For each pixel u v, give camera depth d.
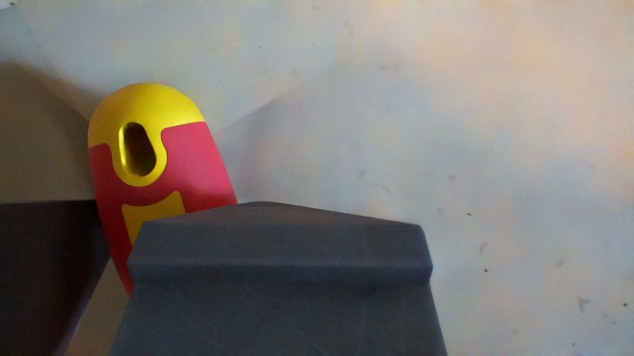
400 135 0.145
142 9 0.138
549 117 0.147
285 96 0.142
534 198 0.148
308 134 0.143
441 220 0.146
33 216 0.092
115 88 0.139
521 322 0.149
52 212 0.099
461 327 0.148
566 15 0.147
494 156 0.147
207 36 0.140
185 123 0.113
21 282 0.088
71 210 0.107
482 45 0.145
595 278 0.150
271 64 0.141
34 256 0.092
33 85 0.137
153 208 0.107
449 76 0.145
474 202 0.147
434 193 0.146
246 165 0.142
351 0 0.142
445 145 0.146
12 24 0.136
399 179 0.145
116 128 0.107
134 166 0.115
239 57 0.141
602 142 0.149
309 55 0.142
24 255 0.089
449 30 0.145
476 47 0.145
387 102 0.144
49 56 0.137
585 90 0.148
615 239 0.150
